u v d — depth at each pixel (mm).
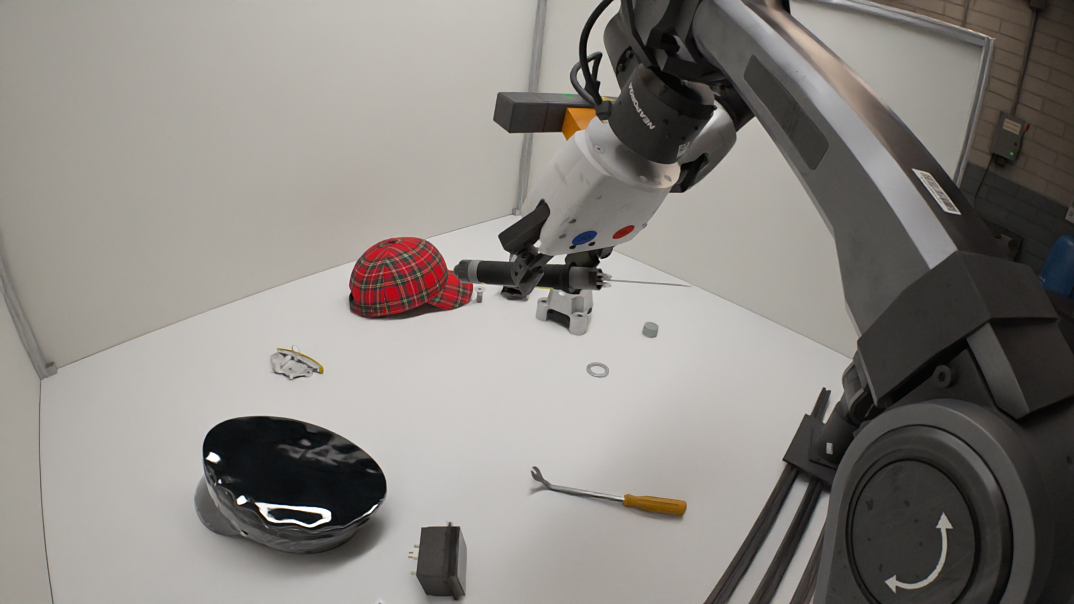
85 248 599
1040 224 2001
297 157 893
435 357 828
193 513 462
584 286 444
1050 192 1898
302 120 866
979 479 60
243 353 757
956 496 65
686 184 450
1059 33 1540
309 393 702
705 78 256
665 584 483
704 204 1102
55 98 467
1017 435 61
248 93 751
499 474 619
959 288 82
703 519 571
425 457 629
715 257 1125
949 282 85
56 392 555
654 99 275
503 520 553
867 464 92
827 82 134
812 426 705
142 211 671
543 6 1185
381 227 1139
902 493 79
